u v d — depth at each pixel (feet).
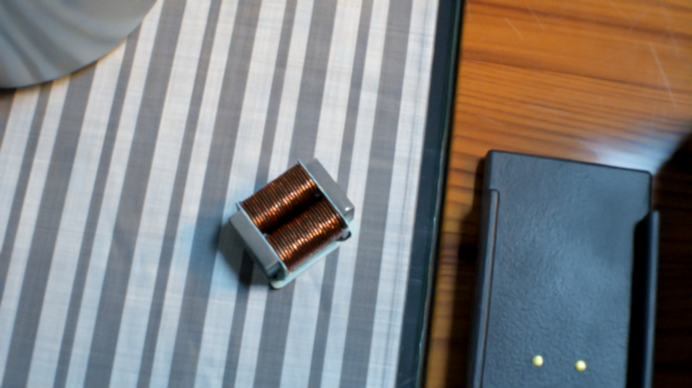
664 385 1.716
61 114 1.834
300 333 1.720
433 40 1.909
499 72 1.898
